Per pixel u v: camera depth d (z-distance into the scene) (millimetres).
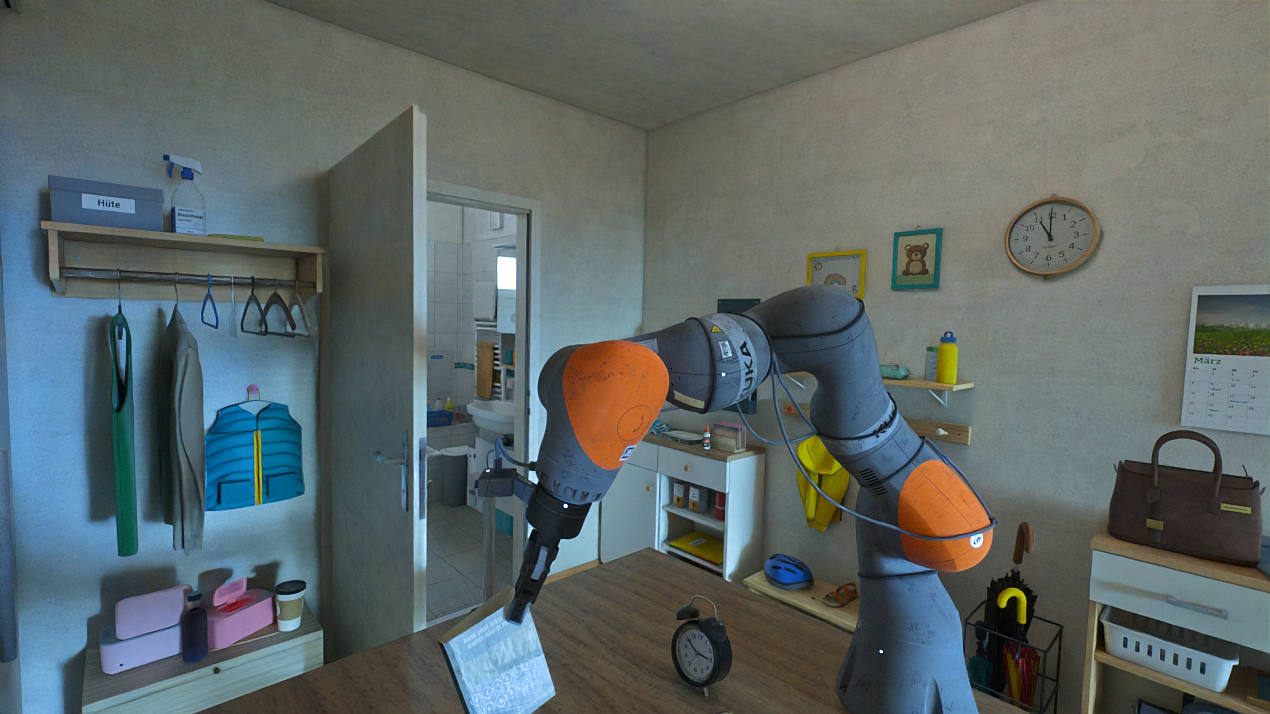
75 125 1754
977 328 2102
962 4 1975
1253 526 1453
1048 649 1762
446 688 1063
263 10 2059
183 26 1912
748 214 2842
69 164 1751
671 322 3255
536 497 697
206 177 1978
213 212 1997
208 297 1788
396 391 1656
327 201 2234
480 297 4380
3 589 950
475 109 2631
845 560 2509
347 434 2084
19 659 1734
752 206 2824
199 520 1657
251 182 2066
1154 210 1739
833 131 2499
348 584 2122
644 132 3354
